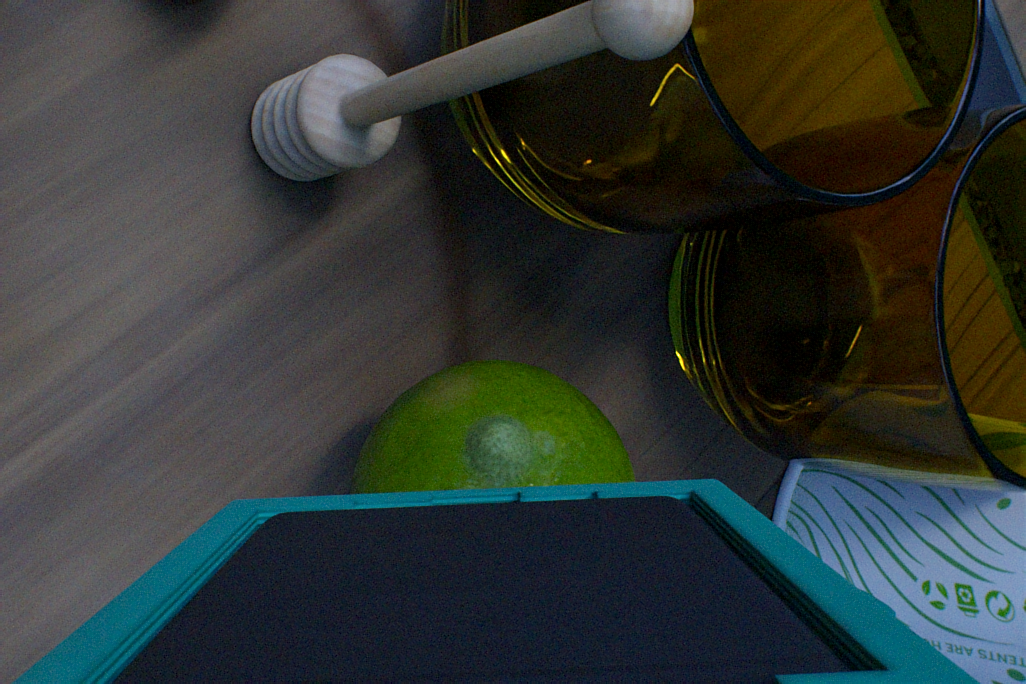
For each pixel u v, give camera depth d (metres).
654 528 0.056
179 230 0.217
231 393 0.223
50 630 0.205
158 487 0.215
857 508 0.285
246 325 0.224
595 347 0.271
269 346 0.227
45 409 0.204
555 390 0.204
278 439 0.228
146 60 0.213
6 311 0.201
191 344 0.219
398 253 0.242
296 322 0.230
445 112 0.248
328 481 0.234
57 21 0.205
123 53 0.211
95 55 0.209
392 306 0.242
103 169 0.209
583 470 0.196
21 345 0.202
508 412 0.196
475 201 0.252
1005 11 0.355
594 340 0.270
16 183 0.201
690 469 0.287
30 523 0.203
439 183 0.246
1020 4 0.359
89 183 0.208
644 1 0.135
